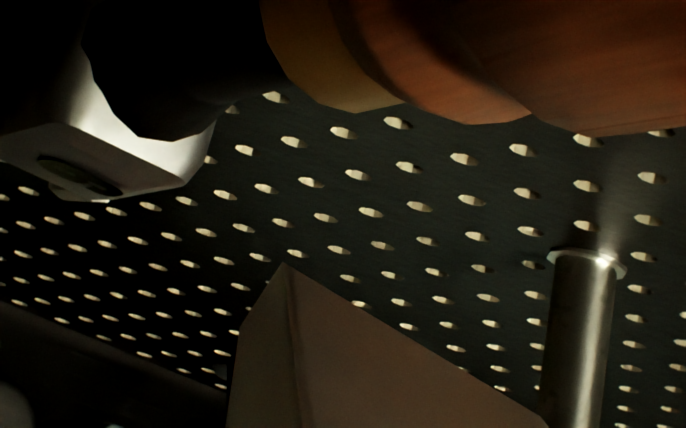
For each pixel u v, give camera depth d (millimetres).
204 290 383
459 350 372
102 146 195
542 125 238
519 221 279
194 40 182
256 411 67
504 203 273
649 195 252
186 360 464
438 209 285
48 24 201
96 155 196
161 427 483
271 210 311
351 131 264
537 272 303
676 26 122
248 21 174
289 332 70
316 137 267
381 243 315
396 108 247
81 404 470
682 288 289
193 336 432
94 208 343
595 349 279
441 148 257
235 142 280
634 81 130
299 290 79
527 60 134
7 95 203
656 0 121
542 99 137
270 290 82
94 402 472
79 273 400
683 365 334
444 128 249
